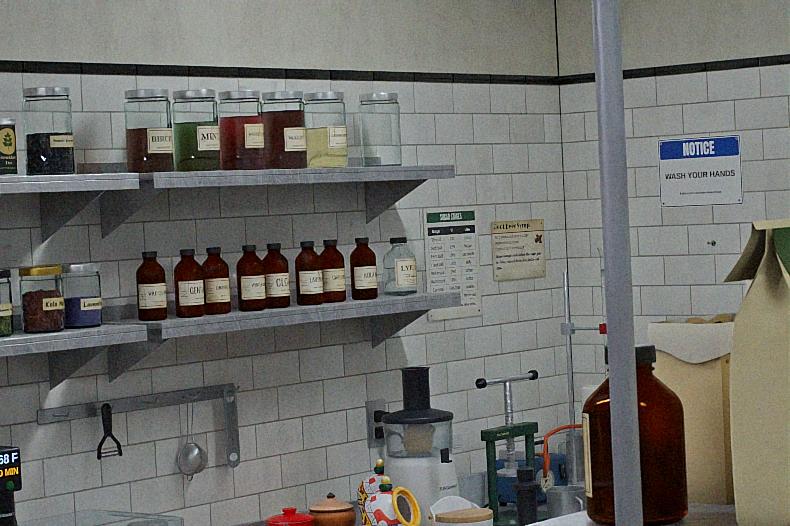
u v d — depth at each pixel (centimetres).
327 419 475.9
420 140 503.9
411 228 500.6
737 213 515.5
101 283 423.4
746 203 513.7
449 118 512.8
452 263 511.8
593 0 140.4
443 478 443.1
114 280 426.2
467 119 518.4
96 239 422.6
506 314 529.4
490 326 524.1
